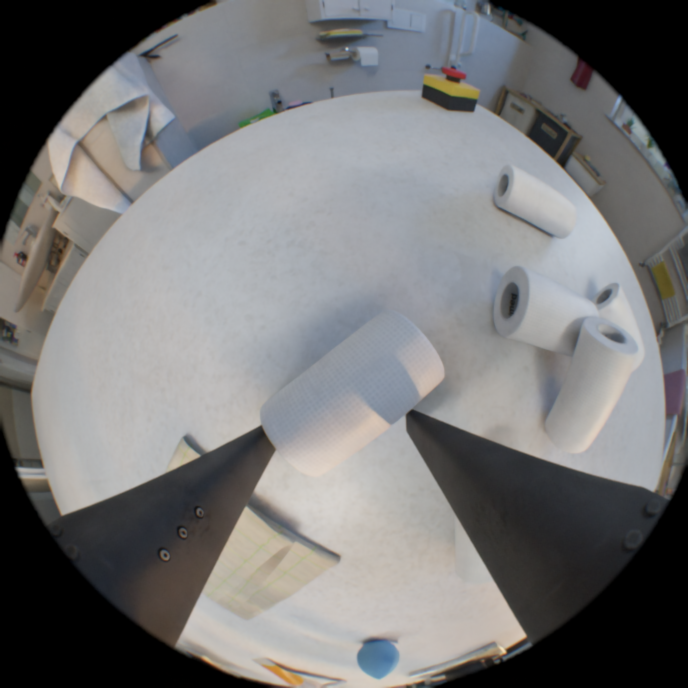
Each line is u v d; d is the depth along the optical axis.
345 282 0.146
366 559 0.102
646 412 0.093
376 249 0.151
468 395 0.126
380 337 0.094
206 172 0.194
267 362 0.137
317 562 0.099
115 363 0.142
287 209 0.165
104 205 0.248
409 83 0.729
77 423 0.126
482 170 0.173
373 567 0.099
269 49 0.334
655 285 0.509
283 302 0.145
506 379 0.127
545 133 0.749
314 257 0.152
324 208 0.163
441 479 0.062
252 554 0.099
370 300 0.143
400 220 0.157
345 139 0.189
